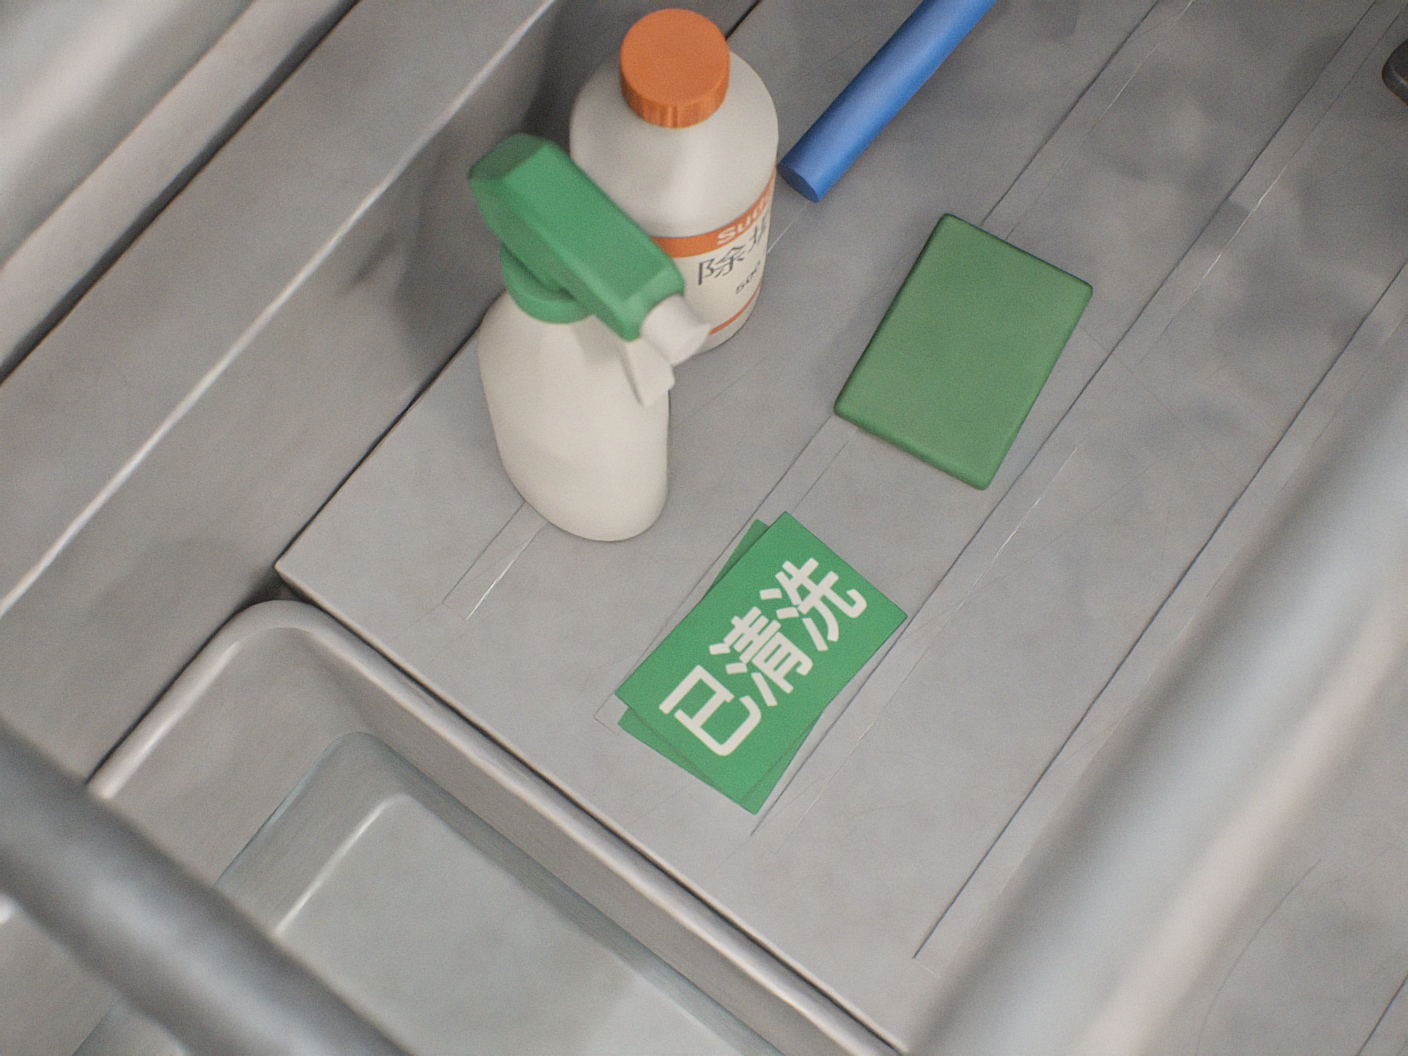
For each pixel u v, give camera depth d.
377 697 0.780
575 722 0.753
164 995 0.304
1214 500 0.783
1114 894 0.149
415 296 0.727
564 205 0.559
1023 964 0.149
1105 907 0.149
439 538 0.774
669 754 0.748
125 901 0.307
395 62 0.658
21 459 0.613
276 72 0.662
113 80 0.175
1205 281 0.812
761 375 0.797
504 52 0.660
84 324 0.627
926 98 0.836
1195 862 0.150
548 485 0.725
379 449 0.785
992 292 0.796
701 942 0.732
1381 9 0.851
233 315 0.629
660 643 0.760
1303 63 0.844
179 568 0.696
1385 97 0.839
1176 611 0.768
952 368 0.786
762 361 0.799
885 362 0.786
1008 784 0.748
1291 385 0.799
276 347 0.649
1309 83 0.841
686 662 0.757
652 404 0.676
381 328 0.718
